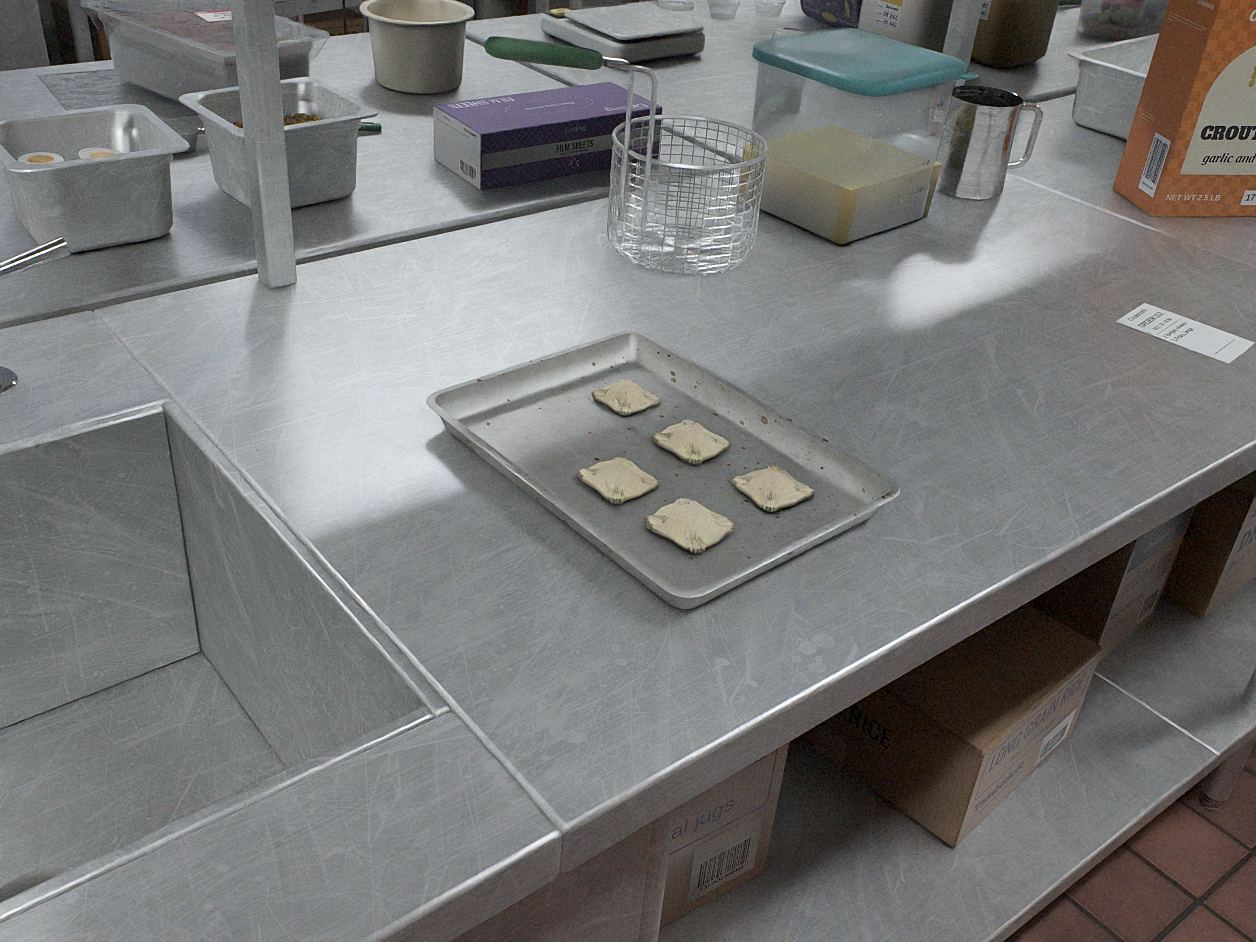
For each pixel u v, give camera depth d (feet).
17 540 3.303
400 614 2.744
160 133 4.258
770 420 3.444
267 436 3.311
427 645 2.665
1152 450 3.581
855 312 4.220
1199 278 4.678
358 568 2.869
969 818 5.105
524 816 2.294
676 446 3.356
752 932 4.735
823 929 4.770
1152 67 5.151
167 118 5.075
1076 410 3.749
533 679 2.600
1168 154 5.062
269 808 2.269
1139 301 4.462
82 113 4.350
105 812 3.333
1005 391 3.819
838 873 4.997
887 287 4.412
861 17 6.752
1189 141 5.029
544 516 3.094
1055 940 5.668
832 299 4.295
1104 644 6.126
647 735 2.488
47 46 12.392
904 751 5.150
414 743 2.426
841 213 4.631
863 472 3.236
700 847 4.576
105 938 2.026
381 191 4.834
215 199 4.646
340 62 6.243
